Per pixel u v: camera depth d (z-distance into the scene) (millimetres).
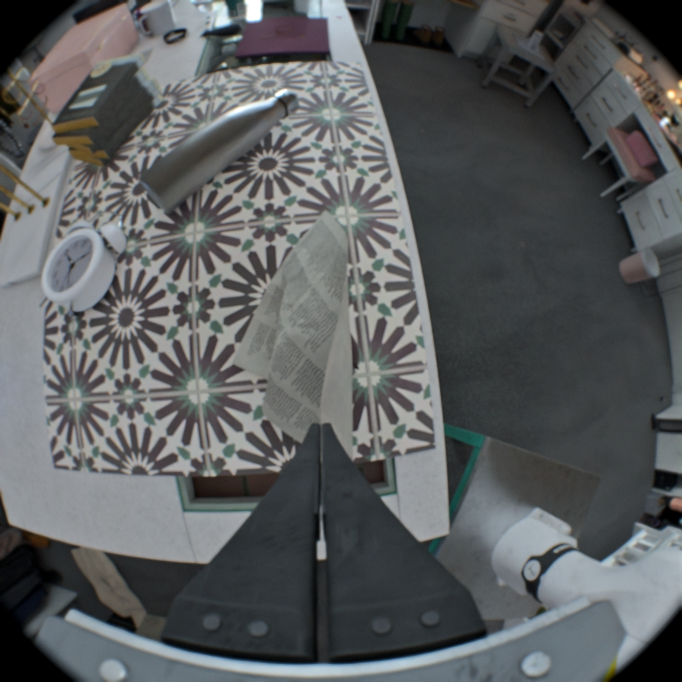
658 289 1614
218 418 344
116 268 353
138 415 333
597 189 1647
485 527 471
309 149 402
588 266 1516
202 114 397
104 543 300
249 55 421
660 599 129
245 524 78
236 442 343
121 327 344
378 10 1555
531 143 1613
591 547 1288
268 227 380
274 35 434
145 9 347
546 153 1619
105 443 322
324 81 428
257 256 374
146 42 422
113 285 350
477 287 1400
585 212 1583
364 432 359
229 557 63
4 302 322
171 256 363
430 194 1444
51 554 970
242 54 418
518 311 1410
